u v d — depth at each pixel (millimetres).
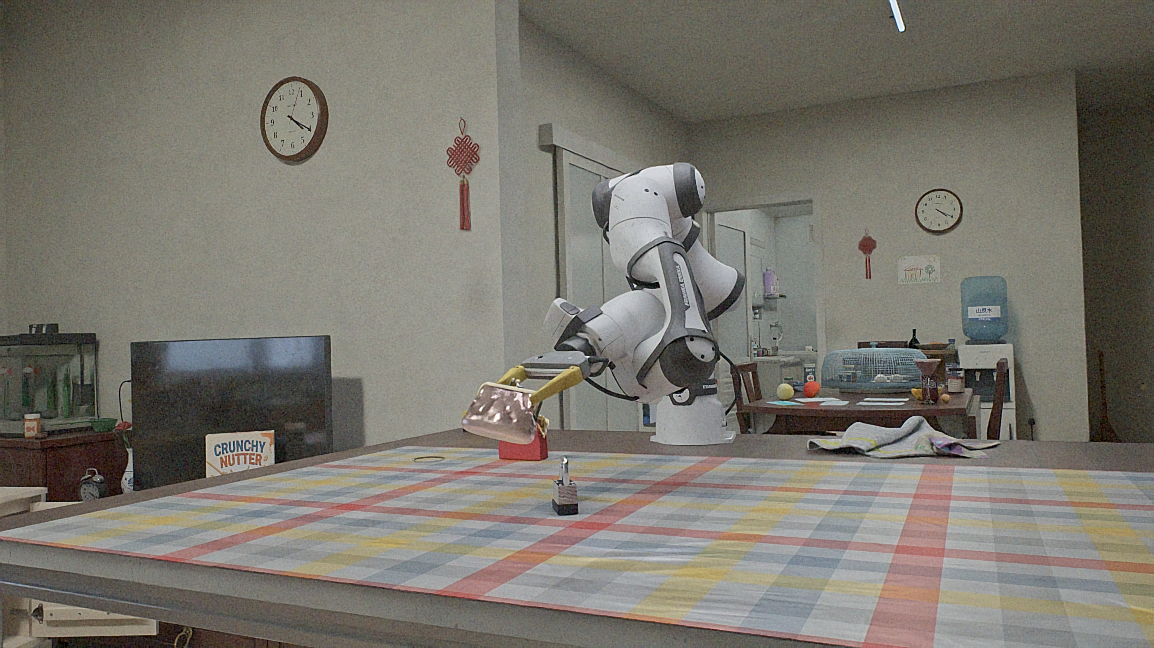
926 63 5171
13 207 3803
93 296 3546
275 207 3078
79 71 3594
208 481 1491
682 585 789
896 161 5825
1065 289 5368
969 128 5620
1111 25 4601
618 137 5280
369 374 2879
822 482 1307
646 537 982
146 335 3394
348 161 2924
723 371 6673
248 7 3144
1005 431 5149
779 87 5591
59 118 3655
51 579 1043
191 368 2993
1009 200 5512
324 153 2973
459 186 2699
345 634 853
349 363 2918
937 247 5706
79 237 3590
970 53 5005
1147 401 6296
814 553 890
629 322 1332
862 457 1558
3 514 2386
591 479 1394
